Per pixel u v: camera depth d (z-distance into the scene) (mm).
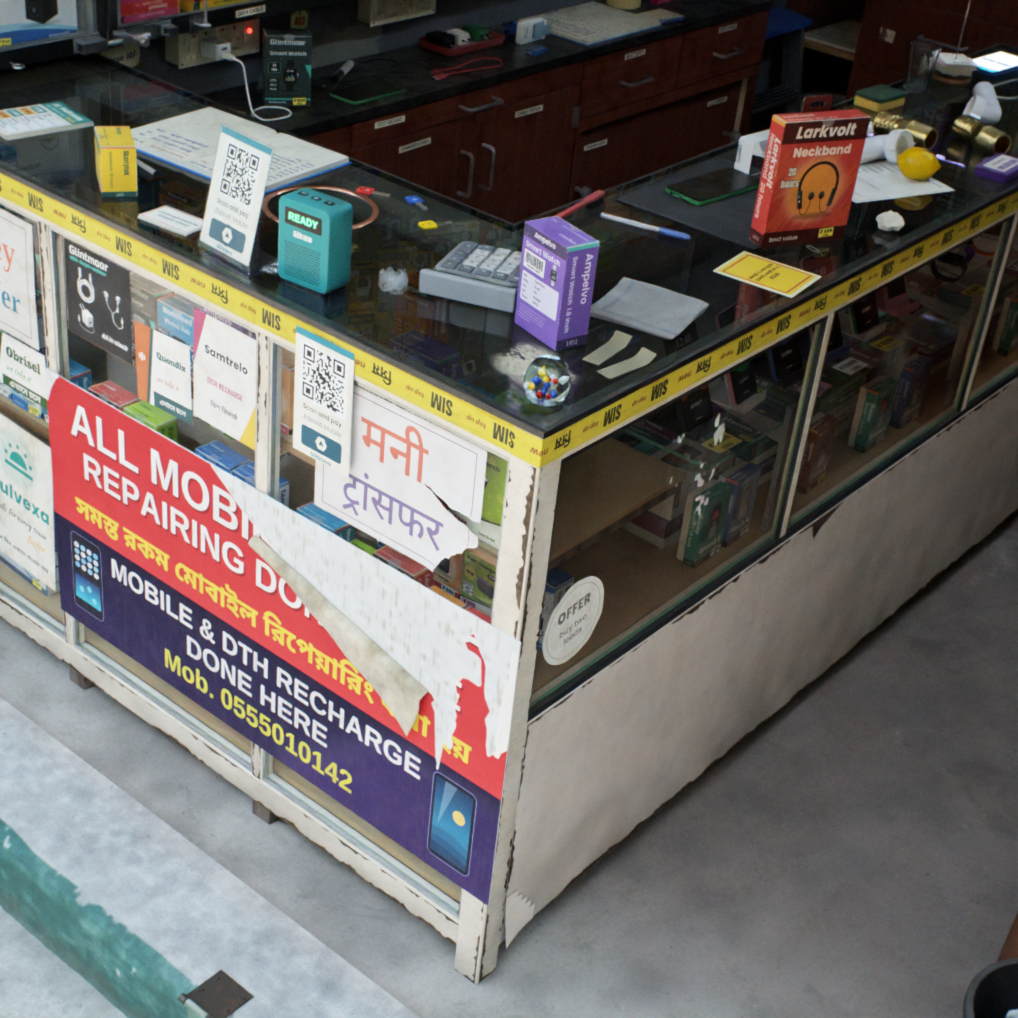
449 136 3503
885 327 2562
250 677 2438
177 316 2320
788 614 2723
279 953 2366
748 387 2261
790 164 2322
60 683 2838
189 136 2533
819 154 2336
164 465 2383
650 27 3959
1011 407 3218
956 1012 2391
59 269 2417
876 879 2611
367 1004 2302
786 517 2545
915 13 4623
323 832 2471
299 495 2537
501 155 3675
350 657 2249
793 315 2256
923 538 3125
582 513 2148
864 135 2355
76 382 2575
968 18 4529
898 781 2822
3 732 2717
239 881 2479
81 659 2771
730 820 2697
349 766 2352
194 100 2709
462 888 2278
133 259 2257
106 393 2528
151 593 2535
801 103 5020
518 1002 2330
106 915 2401
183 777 2664
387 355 1981
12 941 2520
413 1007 2305
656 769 2549
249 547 2317
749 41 4316
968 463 3151
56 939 2492
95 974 2448
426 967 2369
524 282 2050
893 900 2575
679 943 2455
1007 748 2928
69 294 2410
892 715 2979
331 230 2057
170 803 2609
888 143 2731
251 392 2208
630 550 2183
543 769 2229
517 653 2021
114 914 2401
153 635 2577
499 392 1926
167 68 3150
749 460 2365
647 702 2413
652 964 2414
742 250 2372
